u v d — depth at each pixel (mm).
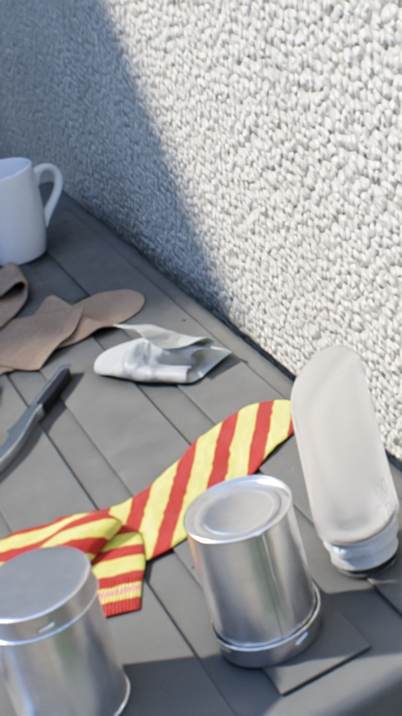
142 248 1531
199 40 1084
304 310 1086
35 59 1696
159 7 1150
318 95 900
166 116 1249
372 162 858
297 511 901
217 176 1171
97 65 1418
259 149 1046
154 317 1241
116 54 1332
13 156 2114
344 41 831
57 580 715
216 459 974
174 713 732
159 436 1027
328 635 770
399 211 847
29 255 1439
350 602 799
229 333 1188
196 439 1018
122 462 1000
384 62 791
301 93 926
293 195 1013
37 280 1386
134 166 1428
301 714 718
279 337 1175
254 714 724
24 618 688
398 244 867
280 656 753
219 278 1282
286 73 938
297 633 754
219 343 1163
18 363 1194
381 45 786
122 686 744
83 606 708
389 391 977
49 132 1782
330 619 783
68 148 1707
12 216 1409
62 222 1545
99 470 1001
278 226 1071
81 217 1559
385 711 735
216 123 1121
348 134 877
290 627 752
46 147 1838
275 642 750
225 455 976
